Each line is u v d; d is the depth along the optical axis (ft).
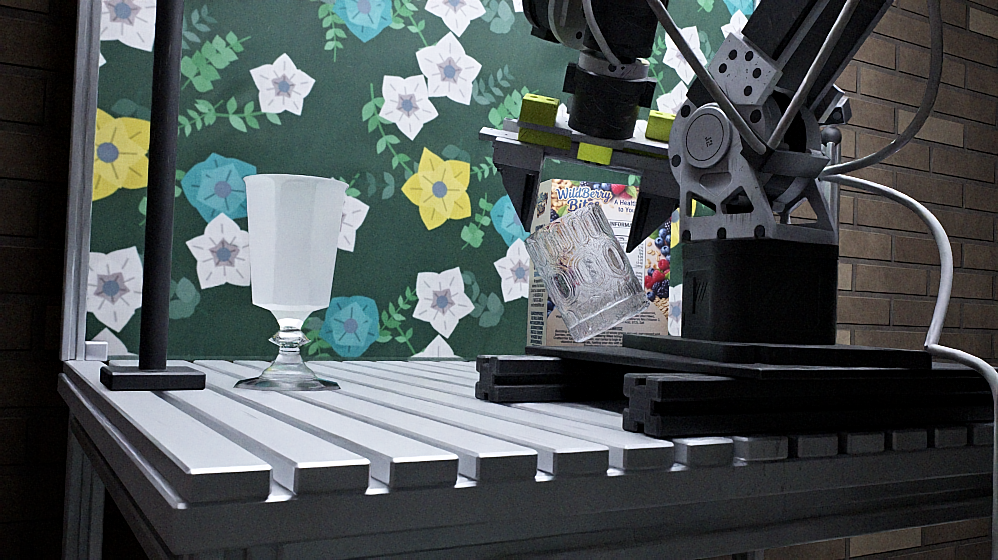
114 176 2.816
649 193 2.479
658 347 1.993
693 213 4.032
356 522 1.139
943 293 1.669
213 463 1.083
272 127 3.071
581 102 2.405
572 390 2.000
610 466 1.393
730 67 1.919
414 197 3.338
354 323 3.214
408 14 3.332
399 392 2.107
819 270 1.865
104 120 2.803
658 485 1.389
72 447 2.628
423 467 1.187
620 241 3.078
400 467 1.170
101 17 2.745
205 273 2.954
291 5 3.108
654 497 1.385
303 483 1.105
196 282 2.939
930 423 1.800
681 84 4.003
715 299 1.870
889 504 1.754
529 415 1.710
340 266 3.189
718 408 1.530
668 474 1.399
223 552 1.087
